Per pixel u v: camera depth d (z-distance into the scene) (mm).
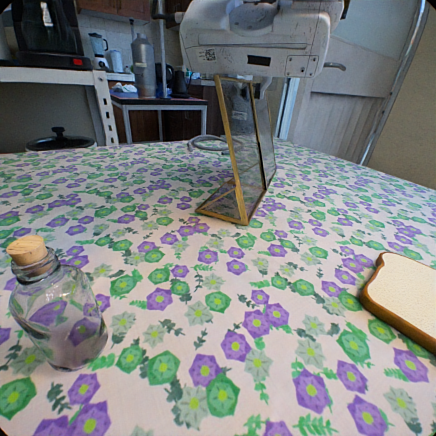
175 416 133
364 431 132
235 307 202
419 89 1202
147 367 155
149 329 178
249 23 256
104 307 192
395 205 415
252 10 261
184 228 302
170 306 198
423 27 1114
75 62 578
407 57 1200
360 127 1334
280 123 2116
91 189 382
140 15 2435
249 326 187
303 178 503
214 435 127
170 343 170
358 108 1216
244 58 294
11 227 277
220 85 239
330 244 295
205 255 259
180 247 268
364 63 1005
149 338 172
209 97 2098
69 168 457
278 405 141
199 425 130
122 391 142
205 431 128
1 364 149
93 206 335
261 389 148
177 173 473
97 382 145
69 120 909
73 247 254
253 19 254
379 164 1461
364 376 159
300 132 960
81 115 923
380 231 332
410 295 211
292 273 244
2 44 542
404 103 1272
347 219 356
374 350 176
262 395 145
